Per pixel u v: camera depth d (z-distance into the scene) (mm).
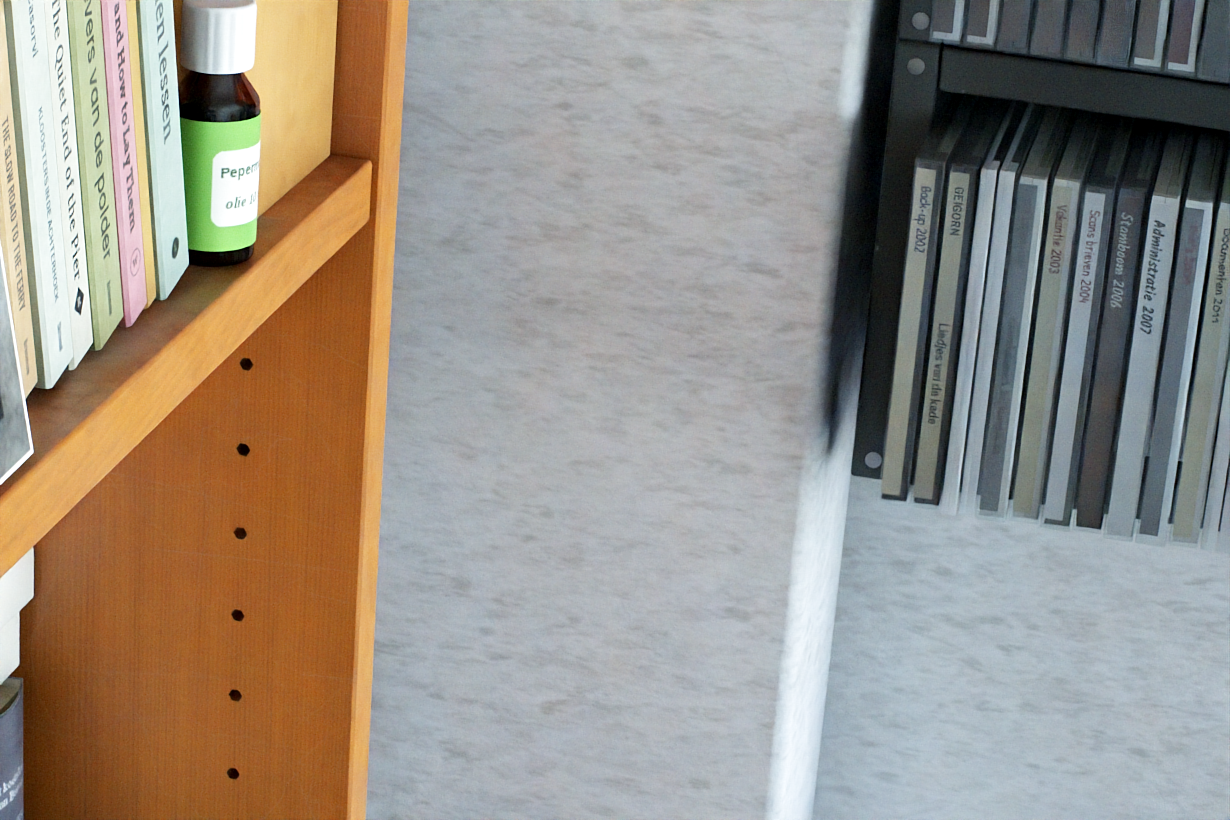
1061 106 1124
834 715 1317
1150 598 1269
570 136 1148
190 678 1166
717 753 1216
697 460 1178
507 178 1158
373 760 1251
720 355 1163
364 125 1080
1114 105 1119
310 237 1024
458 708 1235
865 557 1291
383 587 1225
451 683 1232
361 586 1139
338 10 1068
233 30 943
